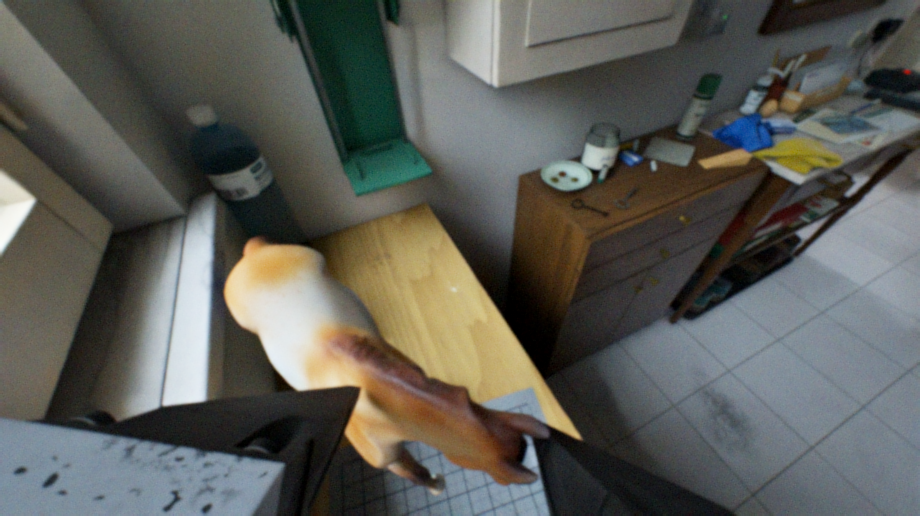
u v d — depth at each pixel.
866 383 1.292
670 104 0.987
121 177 0.394
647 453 1.155
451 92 0.665
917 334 1.421
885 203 1.980
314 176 0.654
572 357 1.232
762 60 1.043
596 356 1.397
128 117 0.403
